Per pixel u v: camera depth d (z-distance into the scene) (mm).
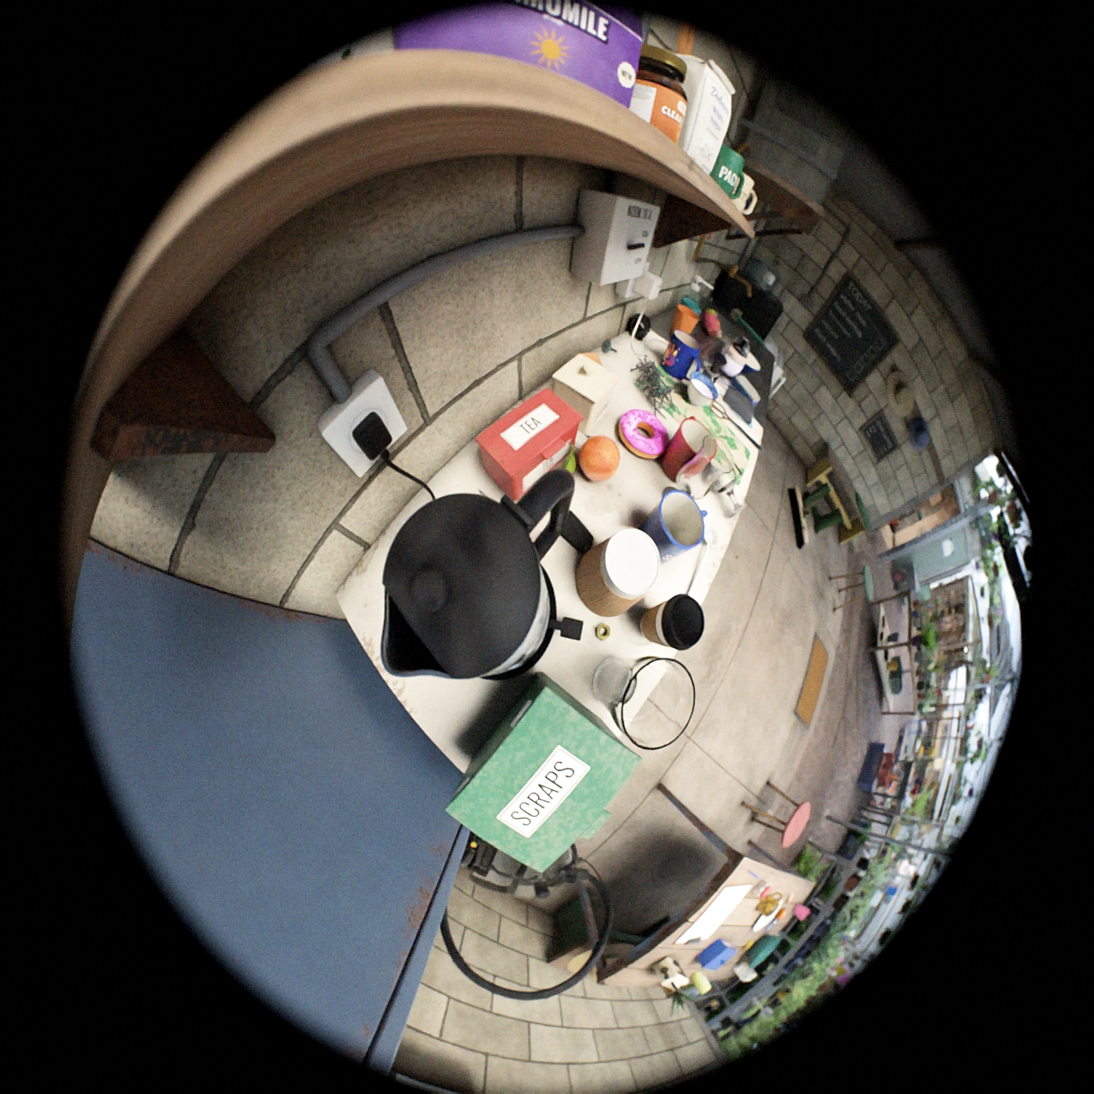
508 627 152
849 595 1403
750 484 1578
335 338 135
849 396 862
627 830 937
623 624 374
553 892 786
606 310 454
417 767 287
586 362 376
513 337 340
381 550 382
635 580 280
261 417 118
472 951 300
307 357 129
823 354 912
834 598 1377
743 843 816
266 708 127
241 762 62
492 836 172
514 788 191
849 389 850
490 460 366
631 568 283
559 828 179
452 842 202
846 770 829
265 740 102
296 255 53
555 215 187
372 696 331
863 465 1055
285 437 155
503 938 433
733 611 1303
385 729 297
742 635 1268
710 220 200
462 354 294
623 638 368
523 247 212
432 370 275
